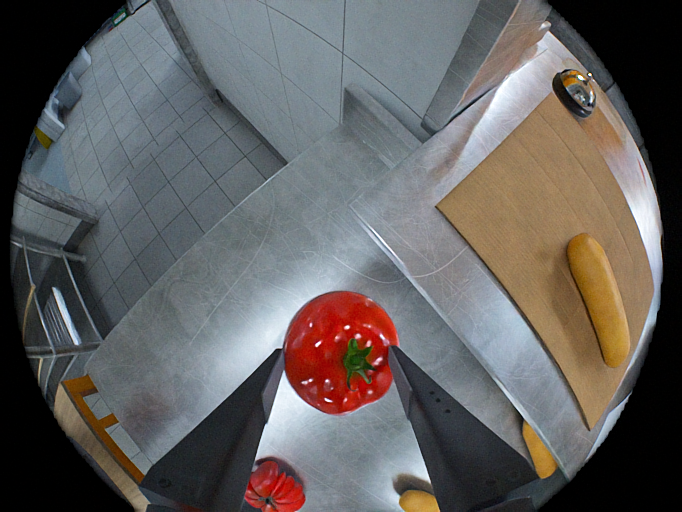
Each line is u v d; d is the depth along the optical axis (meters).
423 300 0.410
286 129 0.890
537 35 0.419
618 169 0.300
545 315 0.263
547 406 0.252
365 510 0.357
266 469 0.340
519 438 0.375
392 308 0.408
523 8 0.128
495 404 0.386
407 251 0.276
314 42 0.386
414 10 0.210
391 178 0.286
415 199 0.284
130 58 1.527
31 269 0.981
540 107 0.302
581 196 0.285
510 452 0.066
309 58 0.438
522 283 0.268
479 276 0.273
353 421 0.383
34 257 0.973
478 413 0.385
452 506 0.059
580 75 0.264
